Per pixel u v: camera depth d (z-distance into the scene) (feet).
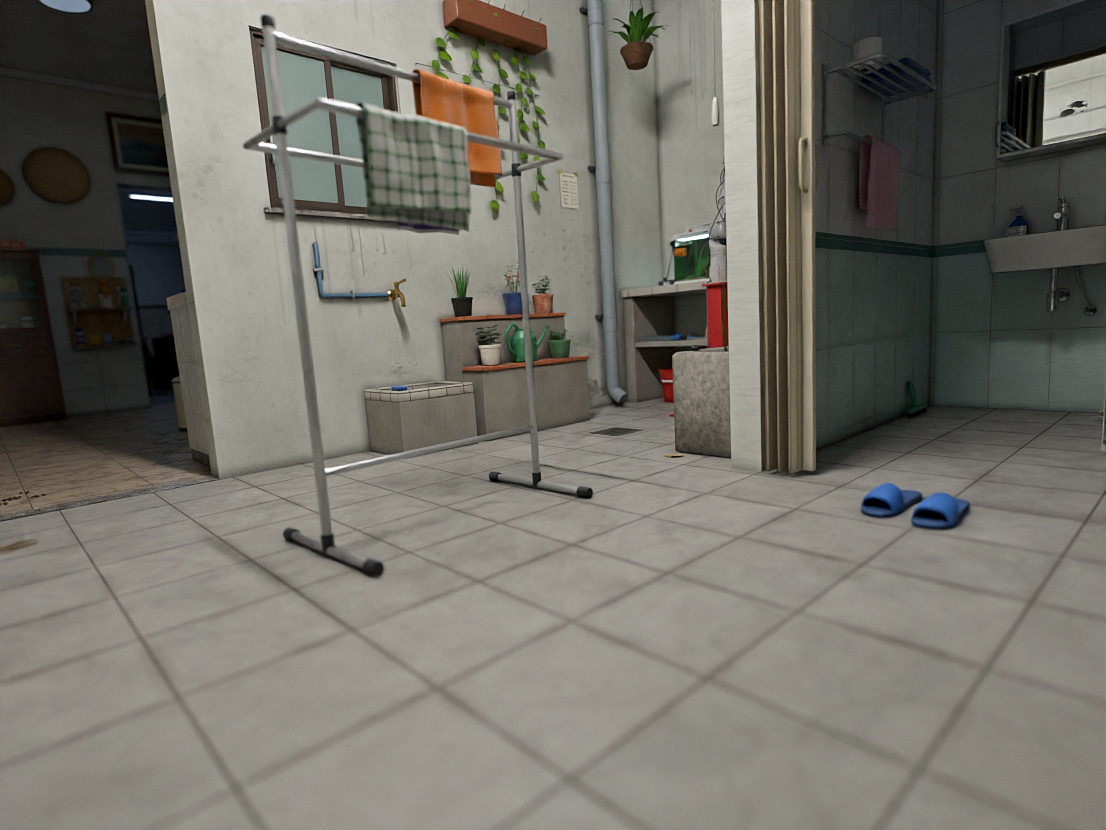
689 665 3.360
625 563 4.840
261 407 9.205
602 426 11.402
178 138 8.288
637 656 3.483
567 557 5.042
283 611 4.358
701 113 14.000
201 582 4.996
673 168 14.725
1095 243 8.620
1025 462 7.076
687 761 2.632
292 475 8.837
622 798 2.449
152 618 4.377
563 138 12.879
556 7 12.537
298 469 9.232
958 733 2.699
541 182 12.554
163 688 3.458
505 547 5.364
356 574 4.960
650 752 2.701
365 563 4.920
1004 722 2.751
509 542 5.484
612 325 13.726
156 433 14.330
